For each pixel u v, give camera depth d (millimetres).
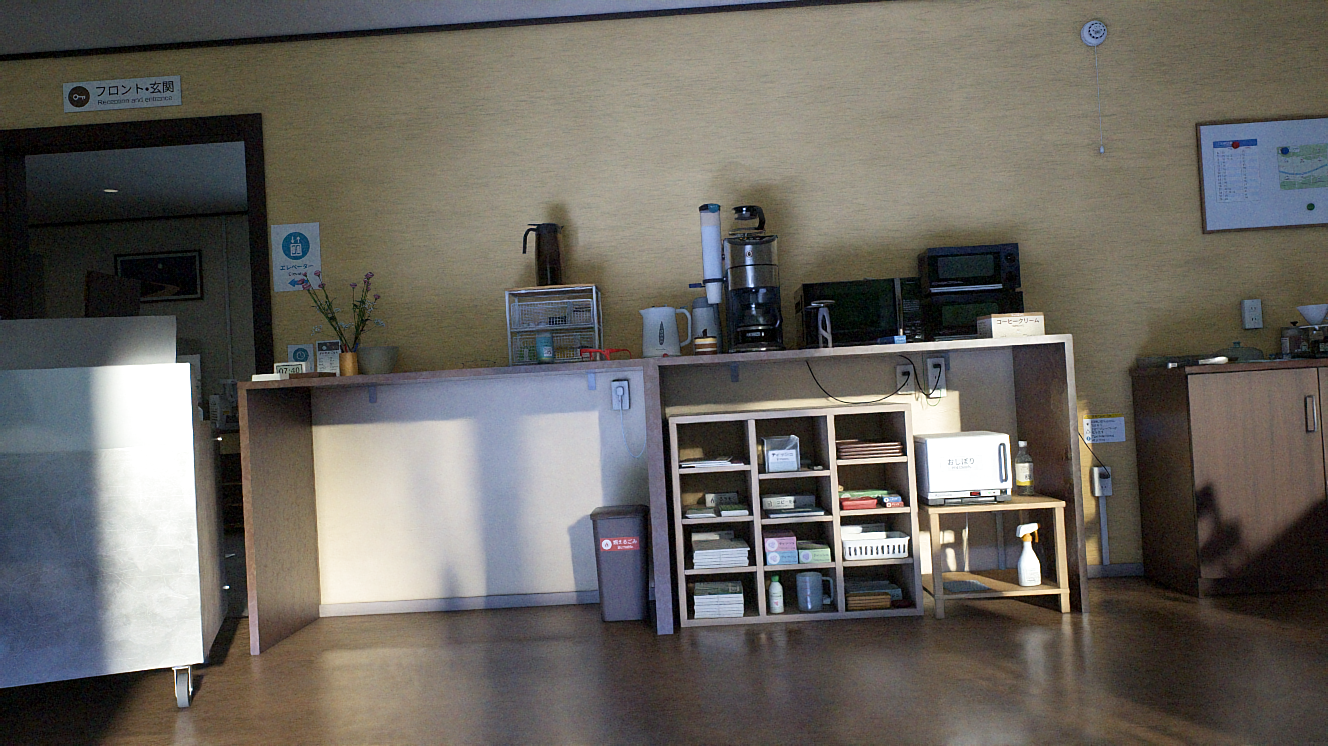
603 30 4326
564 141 4324
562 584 4293
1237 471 3732
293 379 3711
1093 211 4249
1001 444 3643
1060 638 3289
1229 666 2883
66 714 3066
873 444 3759
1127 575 4211
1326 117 4210
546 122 4327
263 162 4356
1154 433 4036
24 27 4103
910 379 4232
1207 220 4222
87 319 3167
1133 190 4245
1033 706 2634
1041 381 3893
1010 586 3728
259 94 4369
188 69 4380
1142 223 4242
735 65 4306
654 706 2816
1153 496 4077
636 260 4306
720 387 4286
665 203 4306
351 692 3130
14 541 2856
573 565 4293
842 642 3396
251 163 4350
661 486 3663
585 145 4321
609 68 4323
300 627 4087
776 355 3657
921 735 2467
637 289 4304
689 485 4240
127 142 4404
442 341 4326
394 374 3700
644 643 3536
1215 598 3723
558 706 2867
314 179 4355
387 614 4289
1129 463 4227
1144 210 4242
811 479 4224
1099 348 4239
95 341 3146
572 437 4302
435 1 4076
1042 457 3930
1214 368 3731
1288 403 3730
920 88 4280
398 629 3985
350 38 4360
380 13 4168
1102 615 3564
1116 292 4240
